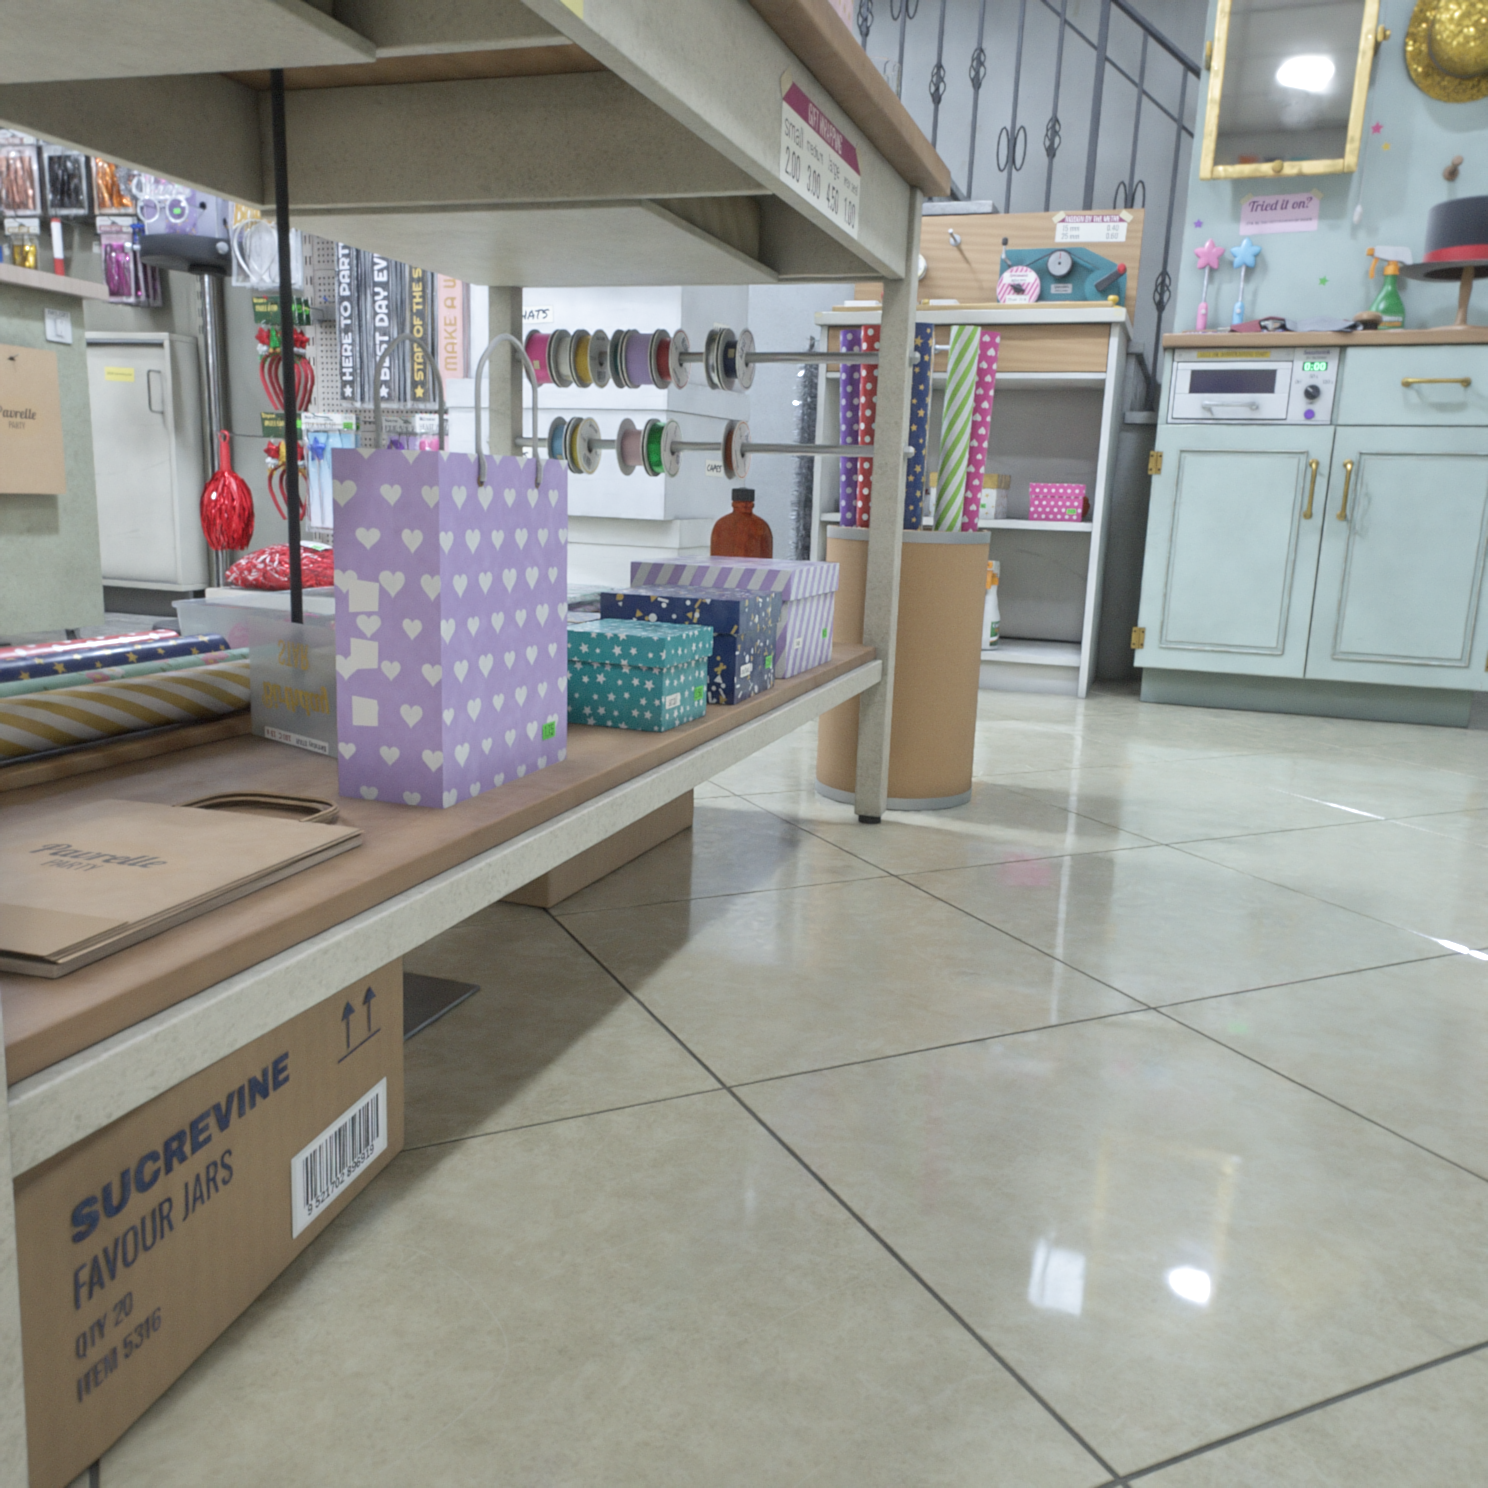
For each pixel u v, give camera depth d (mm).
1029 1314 771
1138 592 3461
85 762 916
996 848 1779
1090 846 1807
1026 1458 658
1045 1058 1119
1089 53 4137
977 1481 642
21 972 554
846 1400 693
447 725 846
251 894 667
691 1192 887
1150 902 1565
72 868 666
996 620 3257
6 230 4055
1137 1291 798
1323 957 1399
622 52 875
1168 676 3094
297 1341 726
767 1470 643
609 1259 809
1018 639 3583
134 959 575
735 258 1582
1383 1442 683
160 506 4074
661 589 1376
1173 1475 652
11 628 3134
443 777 847
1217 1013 1233
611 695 1149
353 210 1414
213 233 3542
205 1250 706
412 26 876
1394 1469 665
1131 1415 692
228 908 644
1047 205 3397
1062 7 3311
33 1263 582
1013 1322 763
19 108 1140
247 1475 631
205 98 1340
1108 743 2578
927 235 3433
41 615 3211
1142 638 3036
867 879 1614
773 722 1354
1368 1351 754
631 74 916
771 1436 666
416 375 3030
